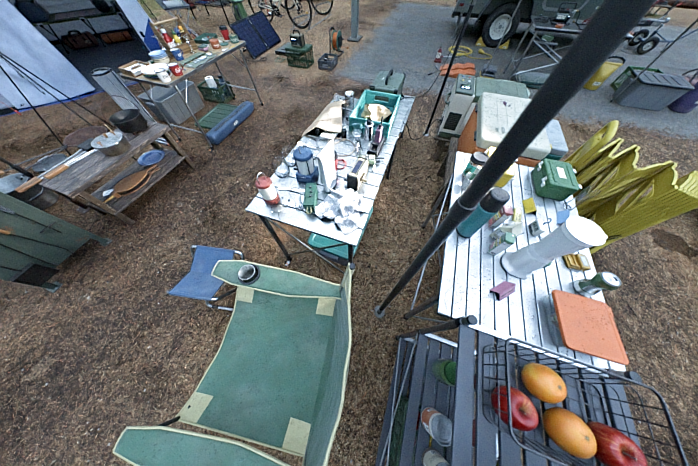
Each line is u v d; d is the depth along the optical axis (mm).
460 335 548
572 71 188
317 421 785
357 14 4035
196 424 810
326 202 1043
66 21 3679
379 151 1249
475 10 3955
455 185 1090
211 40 2162
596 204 1586
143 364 1264
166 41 1989
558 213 986
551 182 981
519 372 506
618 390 486
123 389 1198
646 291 1514
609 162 1360
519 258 774
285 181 1130
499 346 512
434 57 3869
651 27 4884
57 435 1093
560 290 729
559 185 971
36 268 1380
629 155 1335
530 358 520
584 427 398
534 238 916
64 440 1083
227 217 1863
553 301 718
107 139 1585
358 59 3807
